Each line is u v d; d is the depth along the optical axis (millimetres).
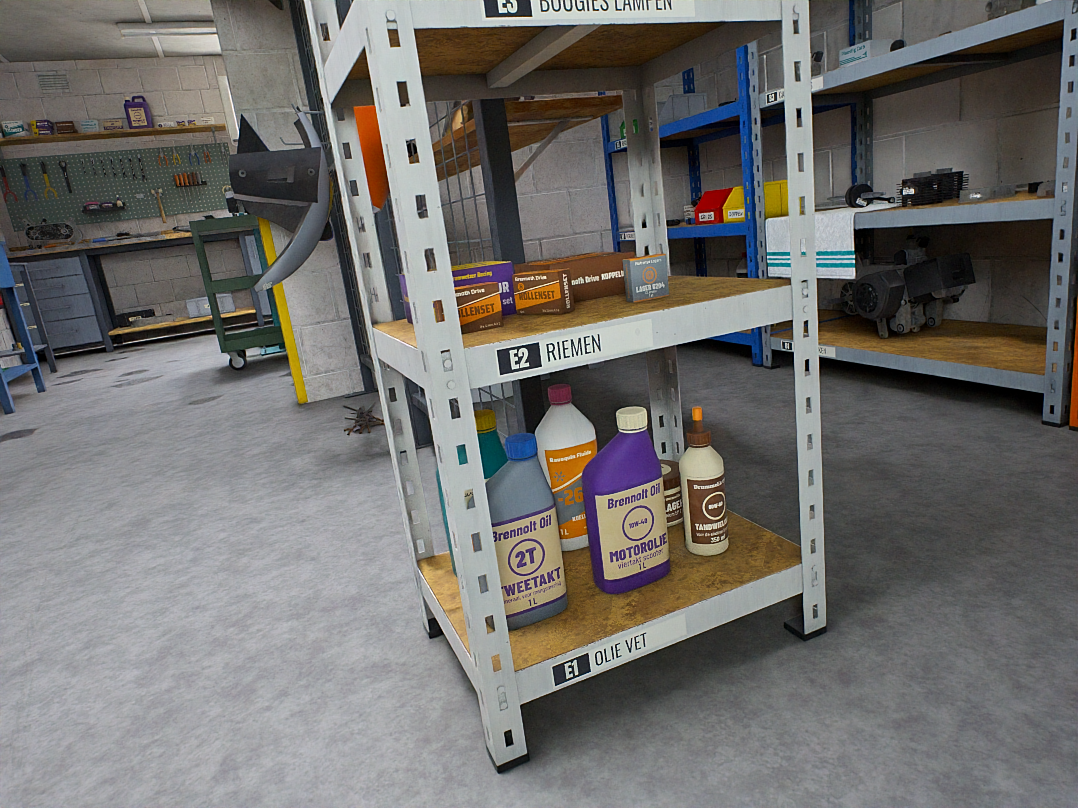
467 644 860
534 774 800
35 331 5781
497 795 777
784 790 735
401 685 992
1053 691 821
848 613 1021
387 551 1427
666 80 3319
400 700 960
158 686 1067
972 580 1061
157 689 1059
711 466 961
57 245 5750
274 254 2779
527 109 1096
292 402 2986
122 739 955
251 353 4724
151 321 6273
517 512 846
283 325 2840
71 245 5746
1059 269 1532
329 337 2923
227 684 1048
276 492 1873
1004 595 1014
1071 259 1510
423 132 645
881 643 946
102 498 2020
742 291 842
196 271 6761
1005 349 1874
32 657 1199
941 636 944
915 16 2236
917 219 1824
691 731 834
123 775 886
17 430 3168
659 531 933
